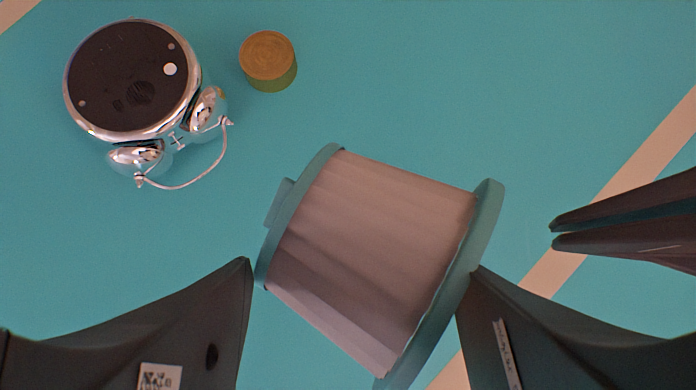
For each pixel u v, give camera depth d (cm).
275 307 47.4
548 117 51.2
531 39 53.2
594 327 8.8
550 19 53.7
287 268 15.1
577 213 15.8
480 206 14.3
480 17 53.8
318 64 52.9
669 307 46.9
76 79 46.1
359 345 15.0
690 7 53.7
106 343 7.7
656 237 14.1
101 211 49.7
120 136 45.1
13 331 47.3
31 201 50.0
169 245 48.9
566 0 54.1
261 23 54.0
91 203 49.9
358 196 15.1
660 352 5.8
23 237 49.3
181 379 9.8
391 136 51.0
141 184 46.6
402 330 14.2
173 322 9.4
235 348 13.6
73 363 6.4
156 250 48.8
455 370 45.9
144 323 9.2
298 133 51.2
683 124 50.8
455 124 51.2
